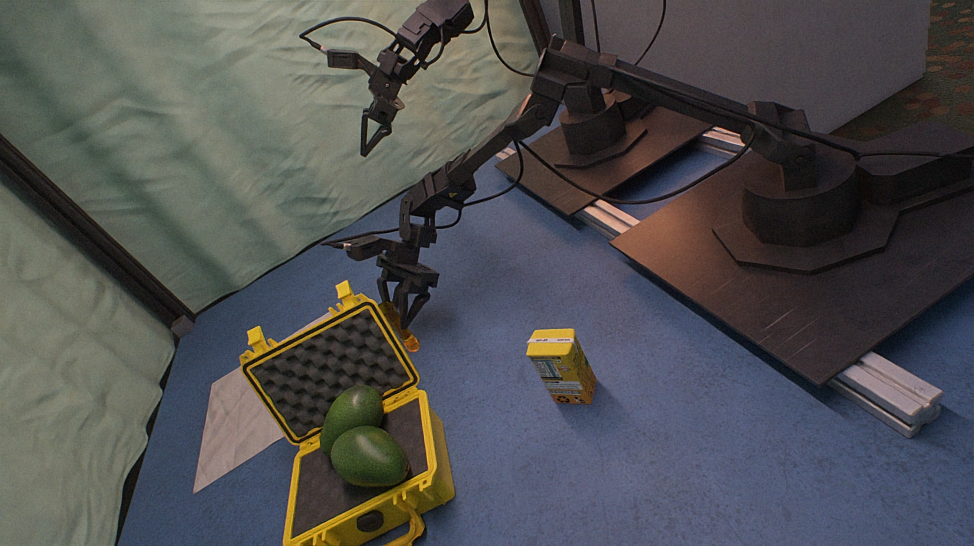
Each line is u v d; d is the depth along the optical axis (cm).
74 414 88.6
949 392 48.2
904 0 201.7
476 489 61.1
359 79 129.3
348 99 131.3
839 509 44.6
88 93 110.1
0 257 94.9
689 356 63.2
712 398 57.6
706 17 175.8
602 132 101.1
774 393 55.1
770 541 44.9
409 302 99.4
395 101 84.3
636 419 59.5
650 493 52.3
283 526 69.0
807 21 190.7
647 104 111.1
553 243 94.7
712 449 53.2
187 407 103.3
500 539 55.1
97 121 112.5
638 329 70.0
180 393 109.0
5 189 107.0
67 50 106.1
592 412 62.7
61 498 77.2
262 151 128.7
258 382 67.2
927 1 206.0
